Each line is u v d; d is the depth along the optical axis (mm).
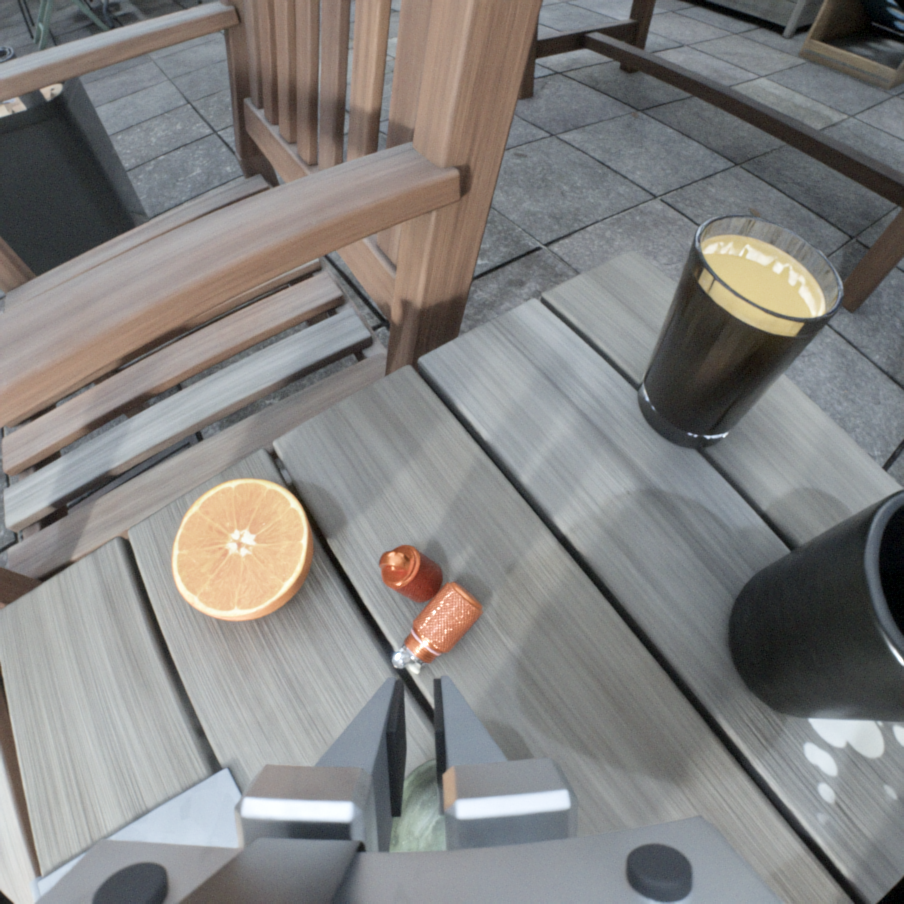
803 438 271
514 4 190
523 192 1301
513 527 253
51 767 193
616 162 1391
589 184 1322
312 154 458
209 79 1969
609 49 1507
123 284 217
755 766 188
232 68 549
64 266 607
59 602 236
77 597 237
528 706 209
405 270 326
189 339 510
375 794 66
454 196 261
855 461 262
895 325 1035
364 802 51
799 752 187
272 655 223
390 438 281
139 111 1842
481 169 263
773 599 181
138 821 181
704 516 250
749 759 190
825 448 267
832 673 142
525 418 285
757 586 202
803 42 2090
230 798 188
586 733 201
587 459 270
